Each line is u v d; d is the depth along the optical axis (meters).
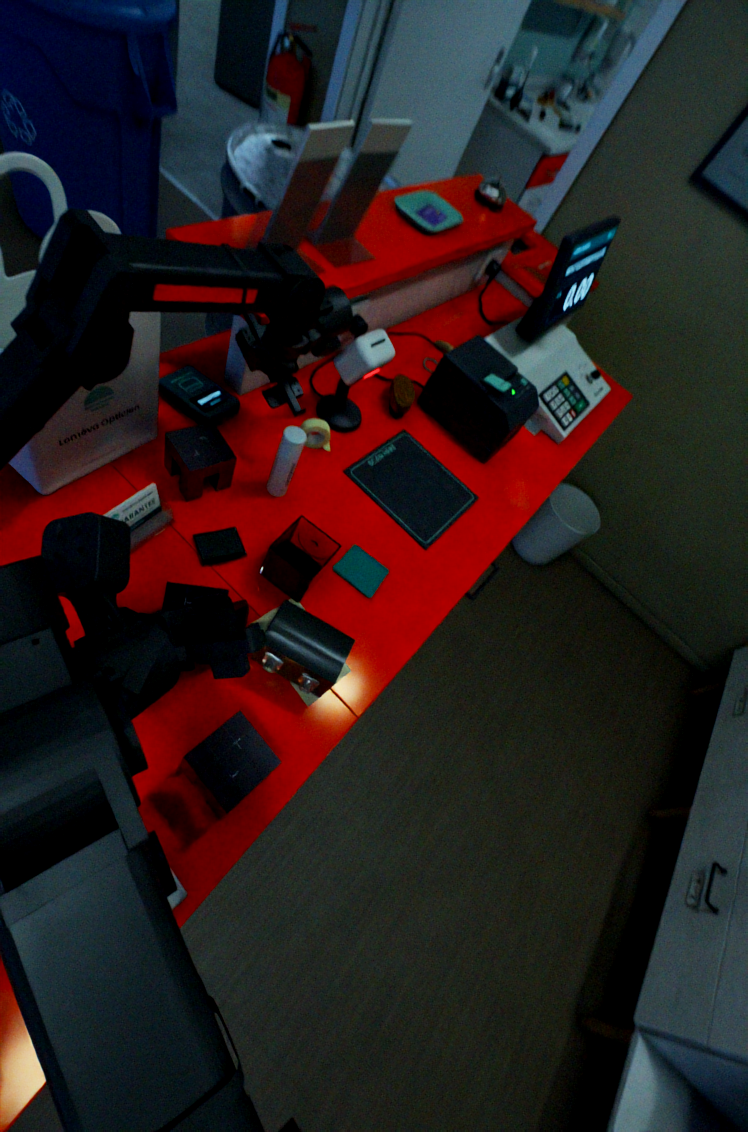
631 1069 1.161
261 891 1.316
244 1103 0.188
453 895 1.473
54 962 0.174
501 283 1.538
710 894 1.310
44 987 0.171
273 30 1.943
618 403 1.411
